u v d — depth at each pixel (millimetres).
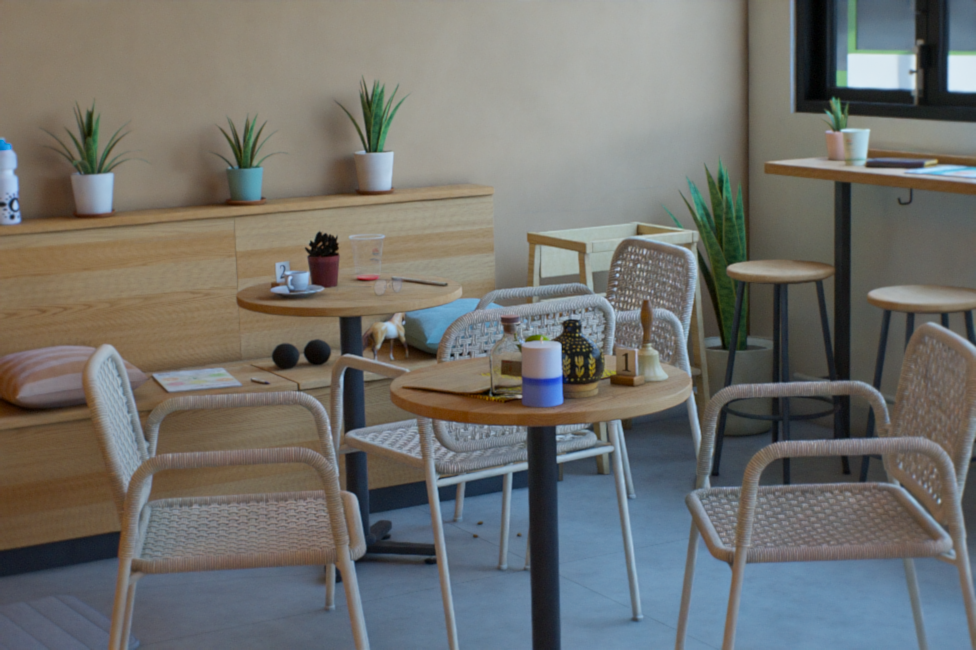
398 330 5713
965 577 3582
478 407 3555
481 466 4390
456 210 6115
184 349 5720
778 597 4766
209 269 5725
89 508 5199
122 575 3599
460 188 6128
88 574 5124
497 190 6356
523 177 6398
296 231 5849
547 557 3817
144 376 5264
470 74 6247
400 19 6096
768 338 6660
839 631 4500
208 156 5837
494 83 6296
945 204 5995
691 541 4115
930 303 5121
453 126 6242
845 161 6014
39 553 5164
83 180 5522
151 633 4625
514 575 5009
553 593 3834
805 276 5719
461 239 6139
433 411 3575
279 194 5969
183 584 5011
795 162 6160
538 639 3850
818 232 6556
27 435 5086
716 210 6452
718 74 6737
